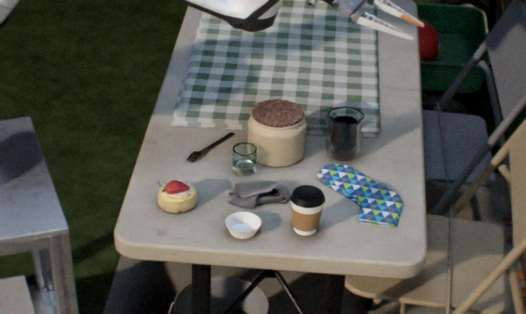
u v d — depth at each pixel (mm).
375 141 2551
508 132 3723
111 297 3104
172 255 2236
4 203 2314
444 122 3147
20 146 2486
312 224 2236
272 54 2855
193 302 2388
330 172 2437
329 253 2221
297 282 3182
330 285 2322
